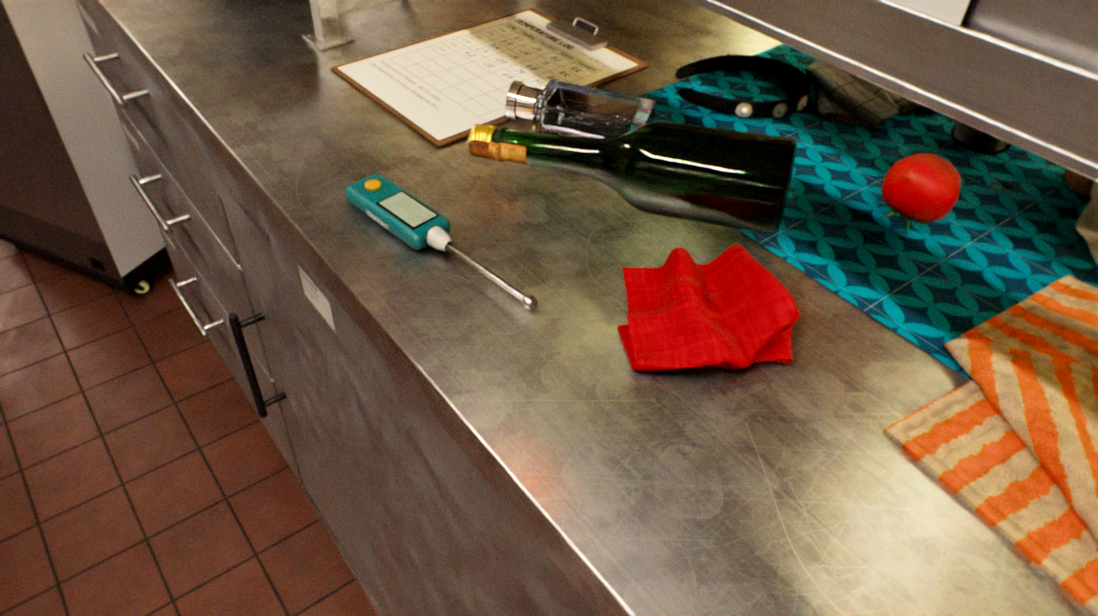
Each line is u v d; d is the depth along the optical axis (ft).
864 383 1.903
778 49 3.320
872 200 2.488
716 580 1.509
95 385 5.723
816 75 2.933
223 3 3.543
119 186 5.901
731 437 1.769
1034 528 1.599
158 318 6.262
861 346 1.999
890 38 1.143
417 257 2.223
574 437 1.757
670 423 1.794
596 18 3.533
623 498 1.641
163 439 5.376
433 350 1.949
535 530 1.680
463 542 2.279
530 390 1.858
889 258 2.267
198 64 3.085
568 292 2.126
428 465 2.264
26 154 5.689
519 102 2.709
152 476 5.151
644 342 1.966
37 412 5.526
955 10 1.066
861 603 1.483
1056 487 1.676
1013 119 1.051
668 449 1.739
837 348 1.991
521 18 3.475
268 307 3.294
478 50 3.219
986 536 1.598
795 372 1.925
